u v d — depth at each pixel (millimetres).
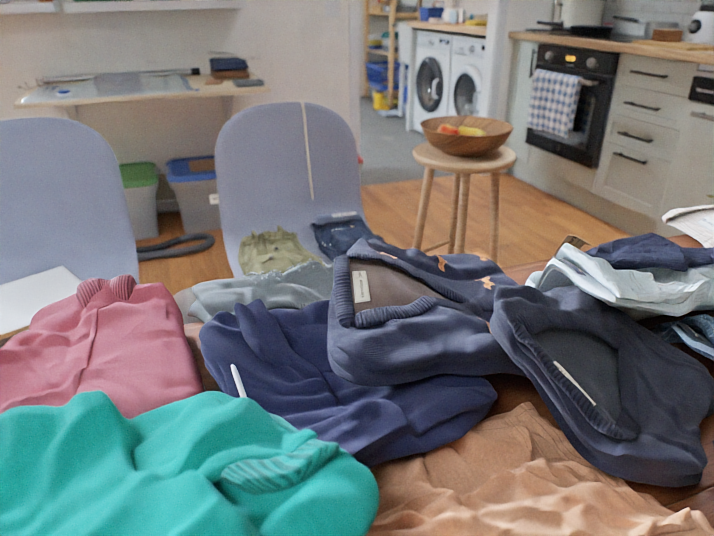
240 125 1516
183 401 408
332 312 527
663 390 476
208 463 305
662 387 480
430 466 424
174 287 2283
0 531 318
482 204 3192
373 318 504
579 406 409
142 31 2645
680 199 2399
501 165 1658
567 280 628
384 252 666
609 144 2764
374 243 677
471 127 1865
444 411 436
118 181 1467
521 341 436
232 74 2637
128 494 293
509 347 452
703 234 842
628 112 2616
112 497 303
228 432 337
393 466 426
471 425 444
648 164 2554
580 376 449
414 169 3821
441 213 3059
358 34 3007
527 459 434
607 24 3232
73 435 354
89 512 299
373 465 406
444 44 4133
